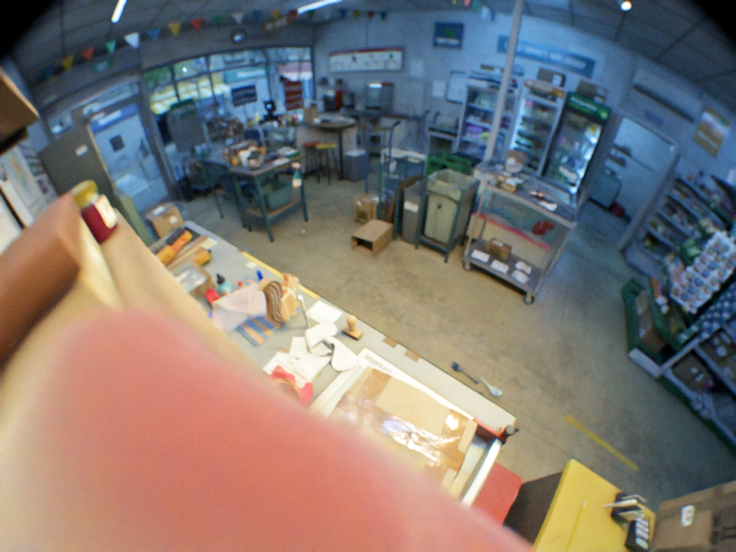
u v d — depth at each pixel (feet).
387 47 9.258
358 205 8.517
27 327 0.246
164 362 0.173
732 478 3.114
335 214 9.546
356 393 1.707
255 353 2.472
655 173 9.996
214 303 2.737
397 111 12.610
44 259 0.241
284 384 1.848
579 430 4.803
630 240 9.386
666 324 4.903
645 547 1.415
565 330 6.488
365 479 0.193
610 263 9.094
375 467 0.213
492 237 7.918
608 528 1.755
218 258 3.402
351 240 8.434
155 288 0.672
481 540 0.243
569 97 5.849
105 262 0.788
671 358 4.870
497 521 2.478
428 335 6.206
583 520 1.858
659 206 7.034
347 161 10.917
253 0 4.302
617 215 13.643
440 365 5.741
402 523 0.190
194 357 0.193
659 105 4.011
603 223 12.041
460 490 1.774
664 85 3.016
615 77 4.569
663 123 4.446
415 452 1.490
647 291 5.781
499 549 0.241
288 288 2.515
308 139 10.792
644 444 4.433
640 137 9.132
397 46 9.039
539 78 6.256
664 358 5.280
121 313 0.191
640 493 3.753
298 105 13.991
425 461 1.460
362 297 6.867
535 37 5.340
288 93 12.711
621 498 1.835
